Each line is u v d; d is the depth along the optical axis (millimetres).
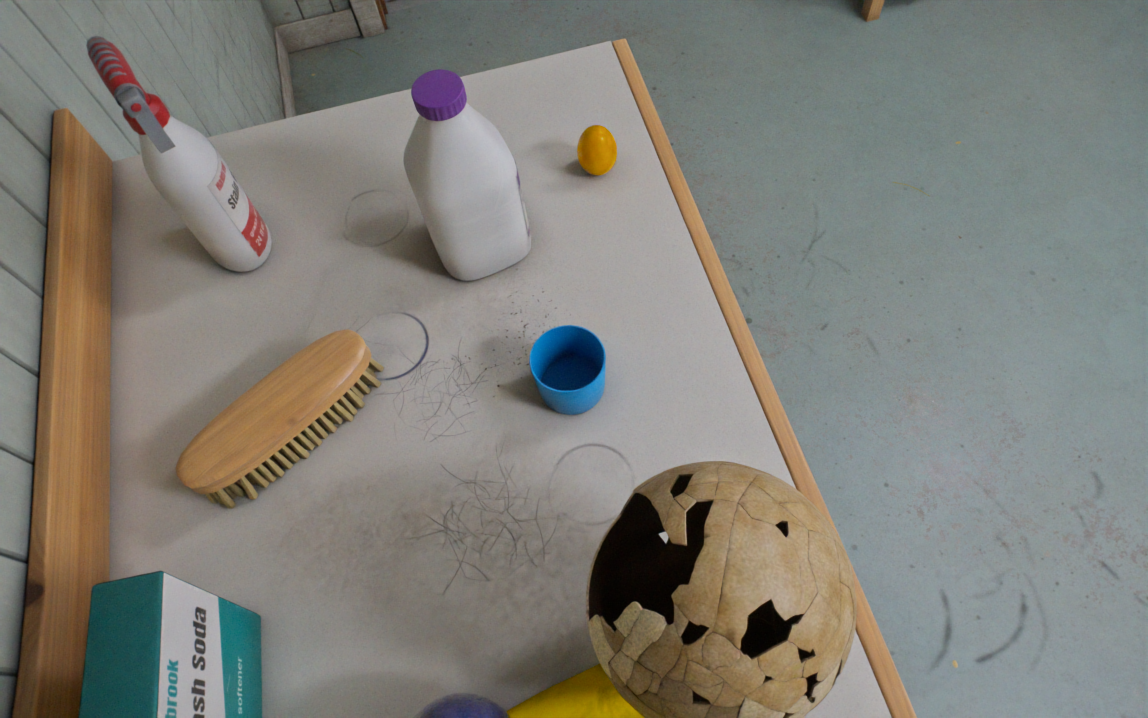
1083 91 2111
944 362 1779
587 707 669
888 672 669
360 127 985
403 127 981
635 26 2321
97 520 749
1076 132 2050
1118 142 2028
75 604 684
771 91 2175
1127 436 1677
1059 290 1844
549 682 681
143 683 537
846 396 1755
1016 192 1976
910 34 2242
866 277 1890
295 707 684
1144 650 1490
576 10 2366
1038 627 1517
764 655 443
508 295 861
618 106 976
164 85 1285
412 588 724
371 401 813
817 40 2252
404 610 716
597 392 770
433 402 808
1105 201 1949
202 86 1481
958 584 1562
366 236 909
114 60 672
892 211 1972
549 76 1006
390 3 2428
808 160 2060
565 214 907
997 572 1568
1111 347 1771
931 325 1822
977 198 1975
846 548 1606
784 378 1783
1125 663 1482
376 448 789
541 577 722
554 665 687
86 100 998
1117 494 1623
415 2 2424
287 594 729
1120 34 2194
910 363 1782
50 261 805
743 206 2006
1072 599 1537
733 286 1901
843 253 1925
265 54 2081
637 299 849
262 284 887
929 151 2050
